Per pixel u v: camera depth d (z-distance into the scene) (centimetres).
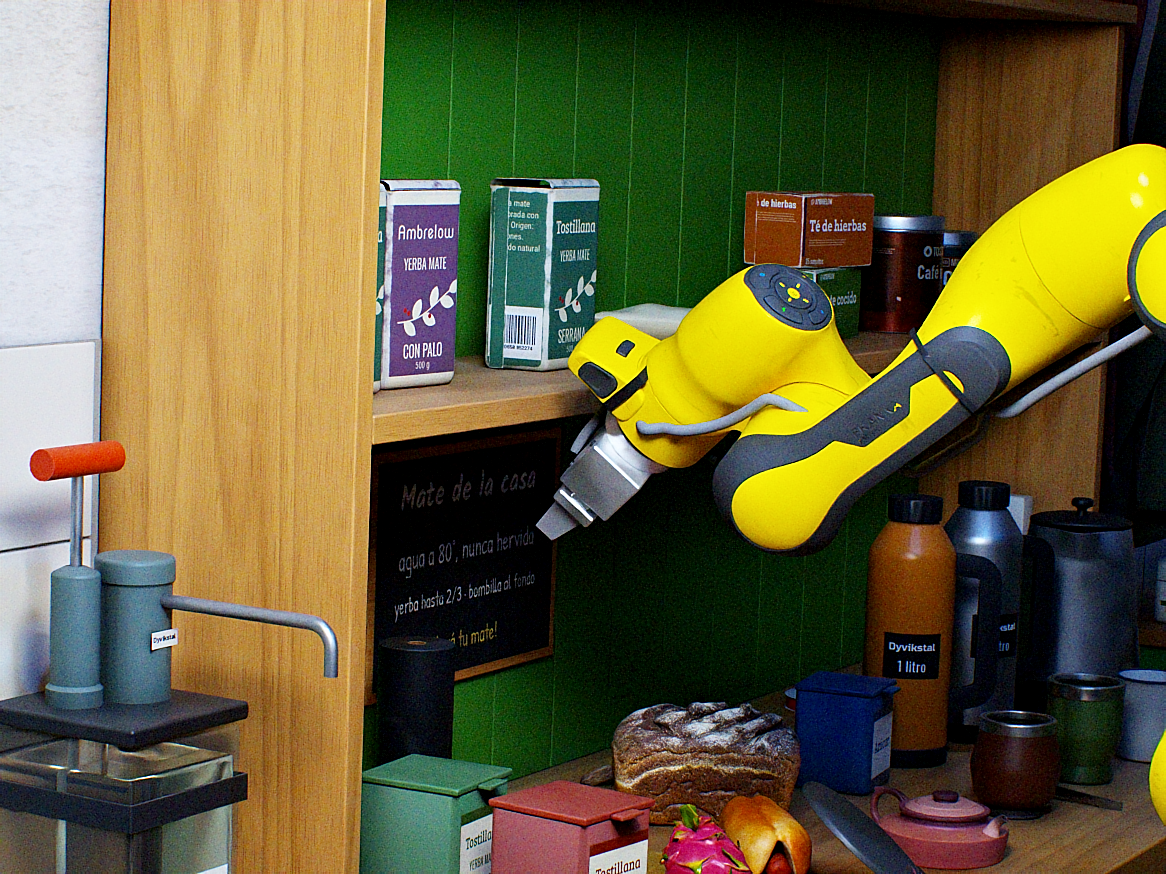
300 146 212.8
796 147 320.7
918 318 314.5
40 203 216.6
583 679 290.7
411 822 217.2
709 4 300.4
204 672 221.2
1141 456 407.8
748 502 215.7
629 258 290.9
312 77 211.7
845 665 344.4
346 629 214.2
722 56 303.9
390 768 221.2
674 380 223.8
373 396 227.7
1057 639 318.8
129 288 221.8
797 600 331.5
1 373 213.0
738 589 318.4
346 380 212.4
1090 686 292.1
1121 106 380.3
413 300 233.8
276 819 218.9
